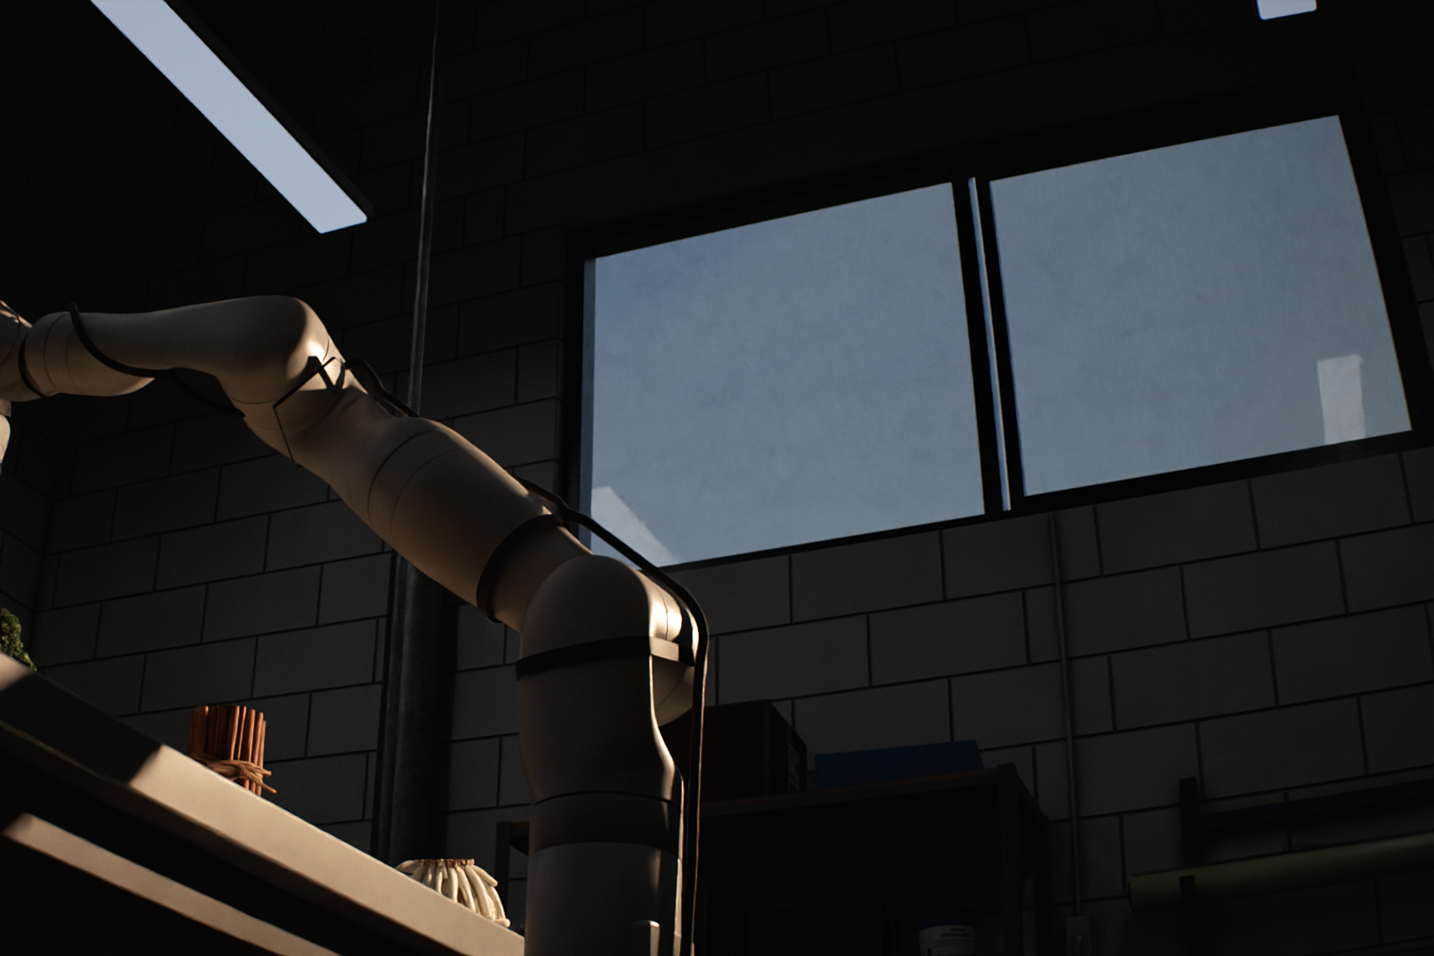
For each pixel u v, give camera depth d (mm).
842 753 4014
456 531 1256
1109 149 4843
